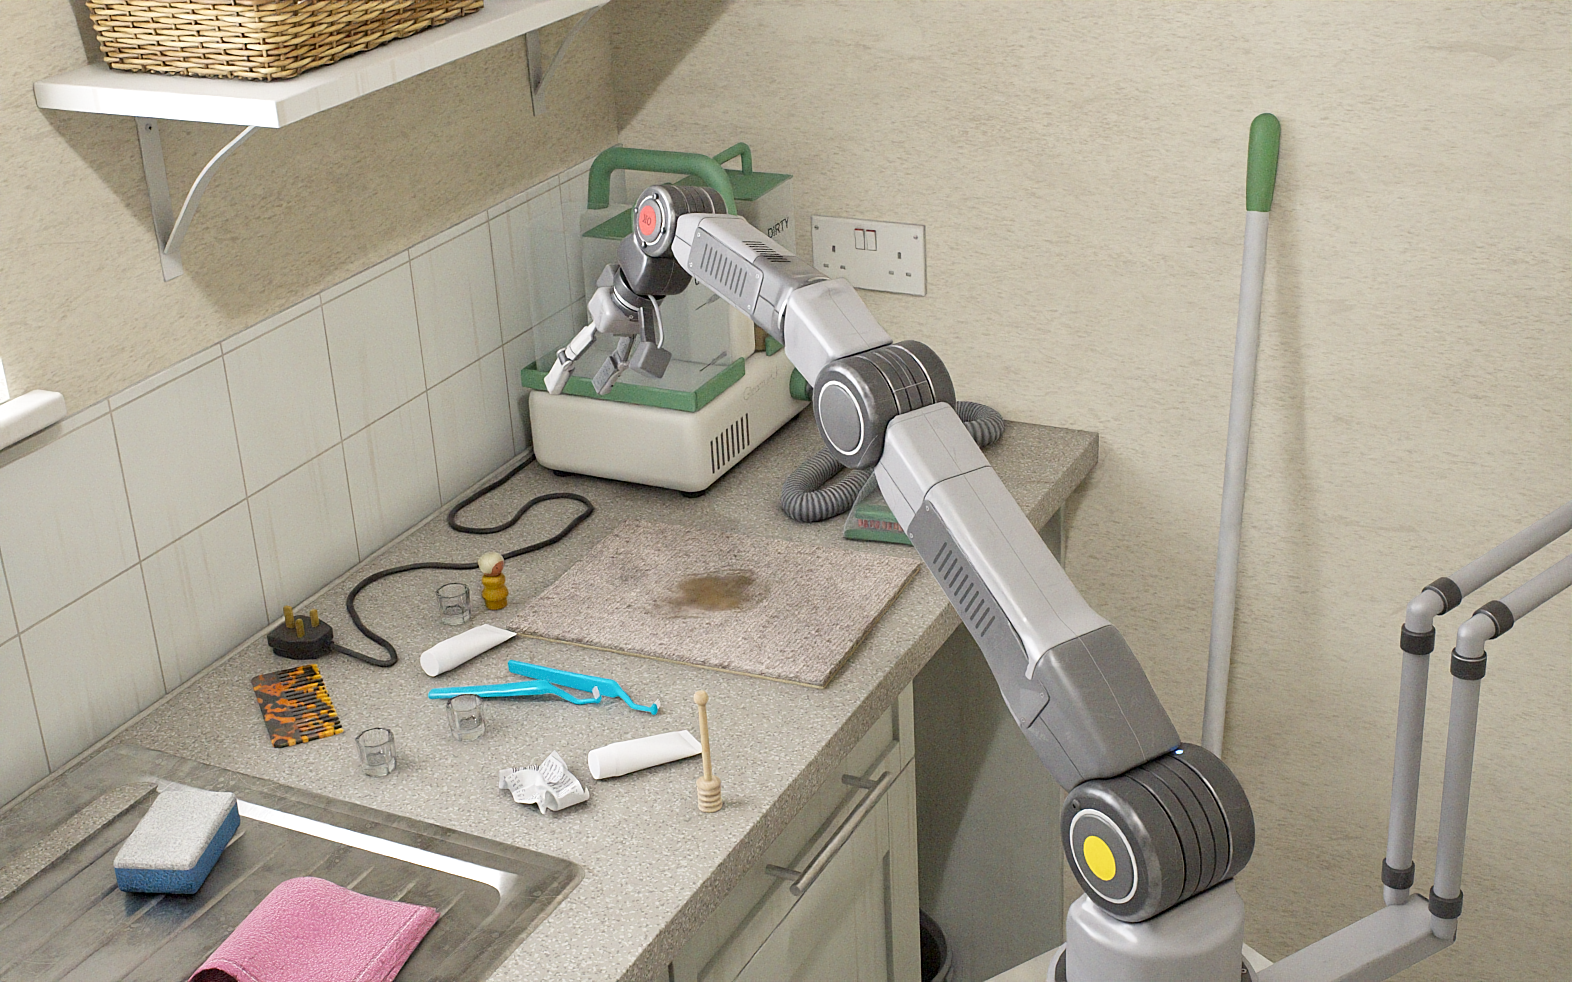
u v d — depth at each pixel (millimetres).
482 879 1642
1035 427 2417
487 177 2309
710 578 2079
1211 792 1321
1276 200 2189
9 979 1558
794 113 2419
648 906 1591
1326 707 2395
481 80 2273
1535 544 1451
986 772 2638
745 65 2425
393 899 1622
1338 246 2177
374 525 2200
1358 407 2236
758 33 2400
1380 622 2322
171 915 1623
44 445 1764
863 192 2417
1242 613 2399
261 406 2009
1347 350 2217
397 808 1739
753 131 2454
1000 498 1422
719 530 2207
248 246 1971
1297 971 1436
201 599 1971
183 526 1934
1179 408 2335
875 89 2358
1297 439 2283
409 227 2193
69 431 1788
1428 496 2238
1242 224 2217
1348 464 2267
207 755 1837
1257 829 2503
